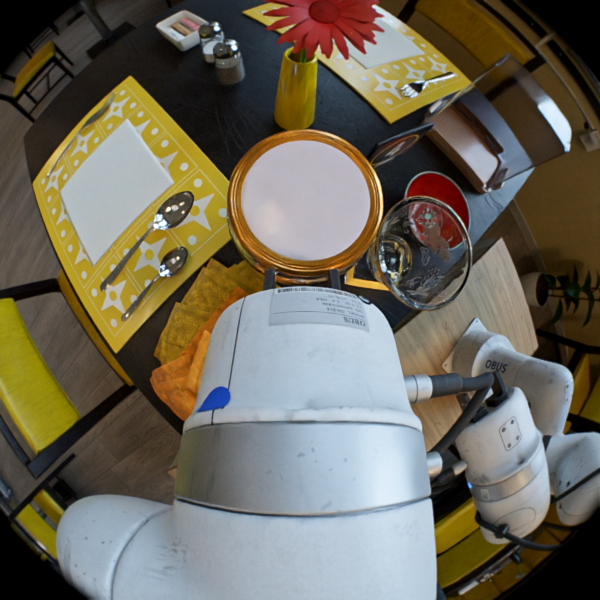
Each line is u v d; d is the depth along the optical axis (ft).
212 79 0.980
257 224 0.456
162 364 0.970
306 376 0.233
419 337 1.570
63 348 3.349
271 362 0.247
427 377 0.298
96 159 0.948
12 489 3.287
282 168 0.452
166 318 1.040
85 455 3.470
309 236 0.462
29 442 0.830
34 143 0.900
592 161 1.369
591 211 1.859
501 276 1.591
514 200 3.430
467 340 1.512
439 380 0.295
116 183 0.968
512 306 1.614
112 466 3.517
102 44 2.834
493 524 0.358
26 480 3.357
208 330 0.927
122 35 2.871
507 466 0.408
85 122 0.897
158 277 0.970
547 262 3.450
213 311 0.958
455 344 1.592
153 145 0.973
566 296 2.626
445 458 3.883
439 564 1.616
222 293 0.958
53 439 1.026
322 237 0.464
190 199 0.978
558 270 3.234
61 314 3.317
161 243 1.005
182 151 0.985
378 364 0.260
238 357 0.261
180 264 1.003
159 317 1.038
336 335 0.269
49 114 0.891
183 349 0.945
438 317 1.571
